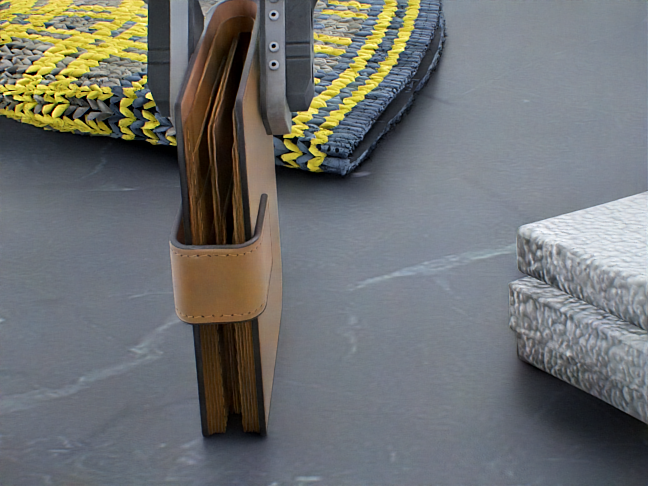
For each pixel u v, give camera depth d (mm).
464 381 531
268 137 553
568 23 897
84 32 786
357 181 698
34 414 527
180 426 515
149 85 522
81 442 509
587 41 864
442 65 840
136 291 609
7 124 793
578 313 502
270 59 517
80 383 545
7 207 693
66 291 612
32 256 644
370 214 664
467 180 692
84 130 741
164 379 544
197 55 518
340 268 617
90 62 753
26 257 644
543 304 513
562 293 515
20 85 752
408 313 579
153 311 592
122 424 518
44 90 745
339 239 642
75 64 752
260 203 508
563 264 512
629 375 487
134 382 543
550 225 527
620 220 527
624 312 493
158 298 602
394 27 826
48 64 757
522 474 477
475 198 673
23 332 582
